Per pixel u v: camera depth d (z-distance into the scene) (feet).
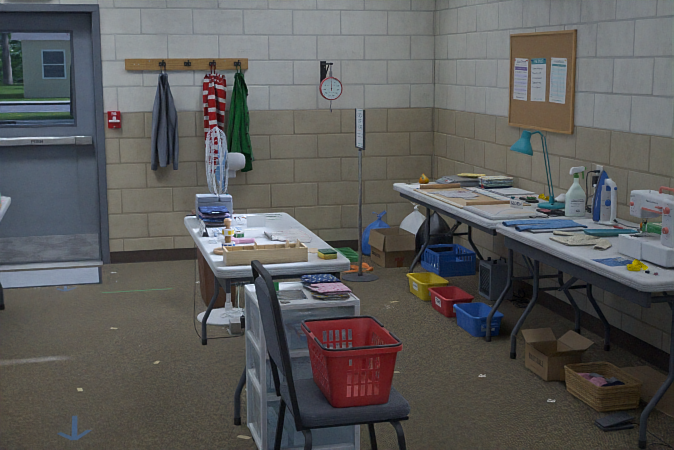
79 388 15.945
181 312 20.808
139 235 25.959
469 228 23.101
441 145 26.975
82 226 26.055
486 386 15.977
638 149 17.269
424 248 22.894
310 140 26.697
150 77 25.378
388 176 27.412
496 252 23.598
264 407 12.437
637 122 17.256
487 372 16.698
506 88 22.624
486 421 14.419
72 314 20.678
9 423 14.415
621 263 13.820
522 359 17.421
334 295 12.572
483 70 23.884
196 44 25.534
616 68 17.864
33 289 22.988
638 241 14.061
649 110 16.870
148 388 15.945
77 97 25.499
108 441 13.713
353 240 27.445
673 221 13.396
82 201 25.951
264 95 26.185
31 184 25.561
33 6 24.365
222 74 25.827
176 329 19.478
